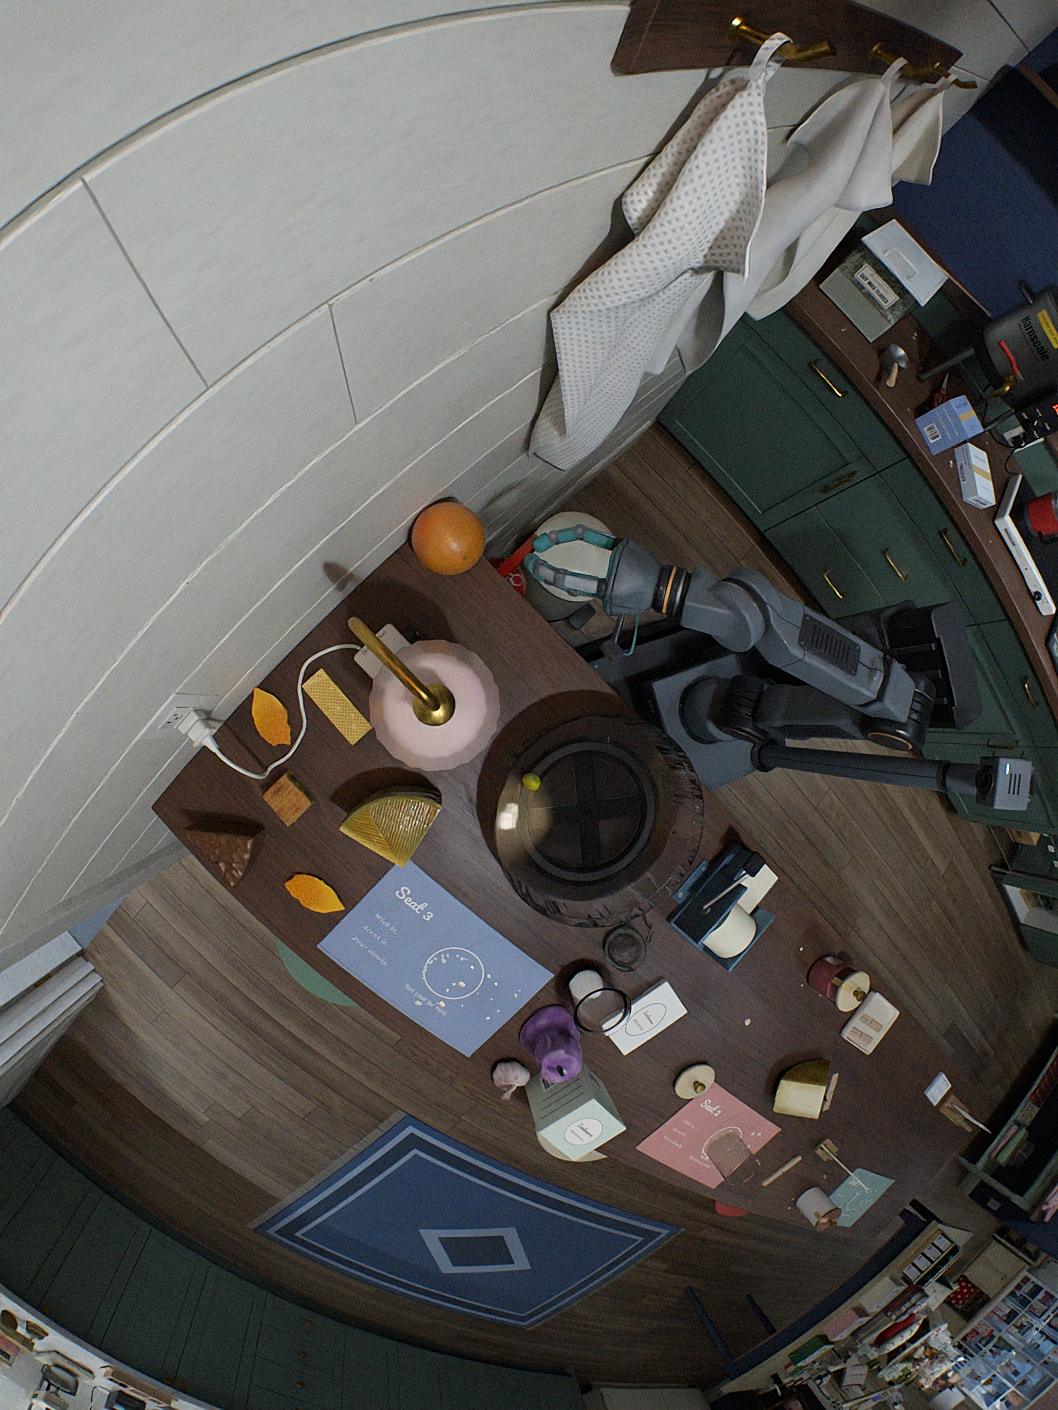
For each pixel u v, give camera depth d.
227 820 0.647
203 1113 1.323
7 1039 0.770
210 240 0.138
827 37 0.173
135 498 0.224
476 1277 1.445
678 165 0.262
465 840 0.712
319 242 0.182
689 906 0.745
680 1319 1.613
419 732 0.445
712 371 1.367
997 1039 2.155
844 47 0.190
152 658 0.366
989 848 2.120
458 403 0.472
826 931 0.825
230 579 0.390
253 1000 1.423
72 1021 1.224
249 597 0.447
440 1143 1.497
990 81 0.378
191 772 0.640
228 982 1.411
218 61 0.070
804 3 0.130
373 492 0.495
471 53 0.123
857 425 1.134
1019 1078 2.250
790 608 0.566
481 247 0.274
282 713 0.664
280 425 0.287
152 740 0.480
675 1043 0.755
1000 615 1.149
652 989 0.742
